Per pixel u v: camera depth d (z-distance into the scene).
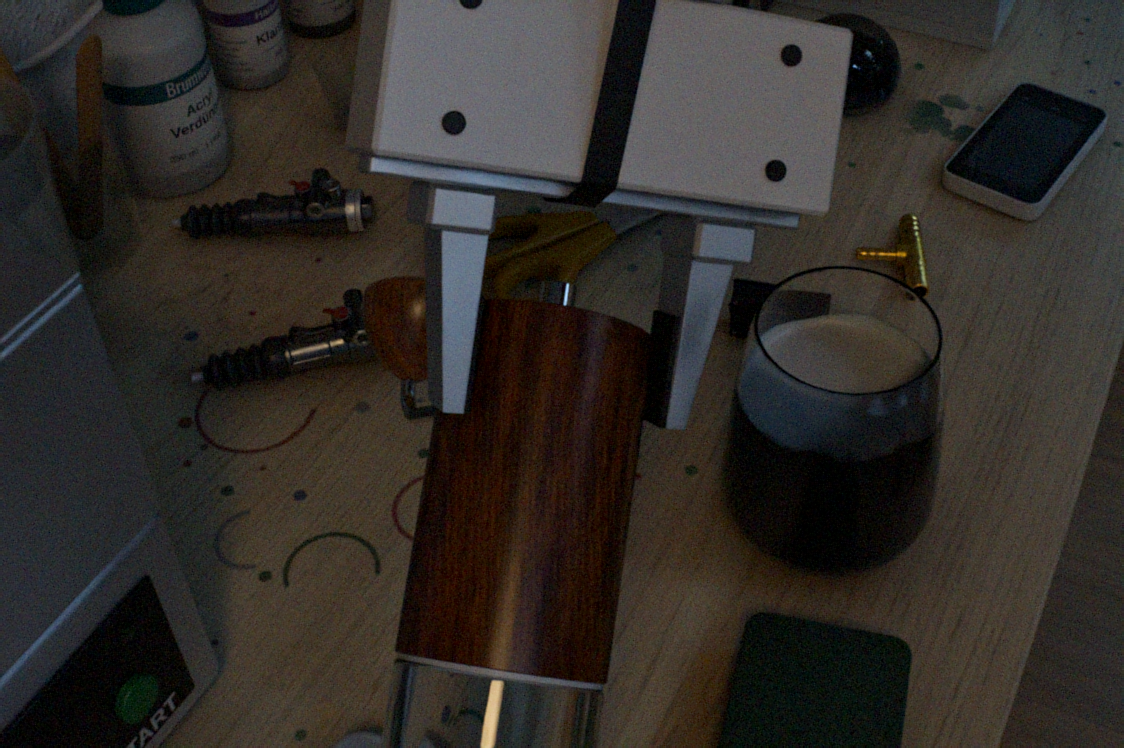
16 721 0.432
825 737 0.492
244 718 0.541
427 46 0.349
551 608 0.360
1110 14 0.920
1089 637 1.532
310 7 0.908
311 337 0.675
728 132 0.378
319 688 0.551
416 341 0.491
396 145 0.348
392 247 0.758
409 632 0.369
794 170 0.386
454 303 0.368
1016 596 0.572
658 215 0.771
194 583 0.591
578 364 0.377
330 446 0.650
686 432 0.649
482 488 0.368
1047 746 1.432
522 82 0.358
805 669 0.514
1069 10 0.925
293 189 0.801
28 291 0.398
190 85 0.760
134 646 0.478
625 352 0.386
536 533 0.364
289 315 0.719
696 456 0.638
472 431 0.375
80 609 0.449
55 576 0.432
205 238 0.770
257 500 0.626
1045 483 0.617
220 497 0.628
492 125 0.356
